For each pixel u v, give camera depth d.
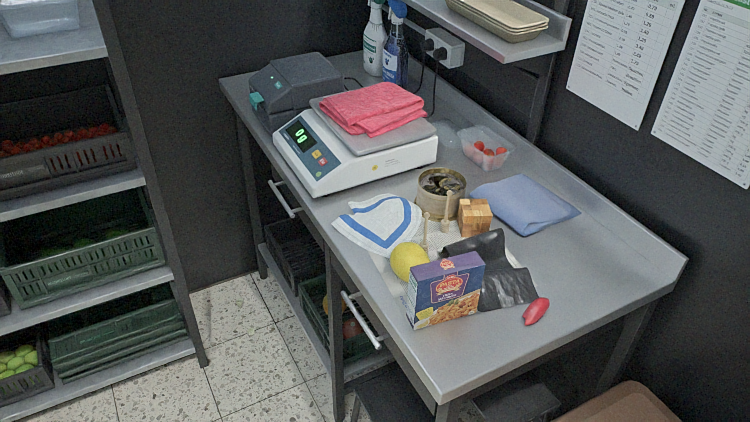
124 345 1.862
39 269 1.559
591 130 1.288
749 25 0.913
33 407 1.768
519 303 1.096
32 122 1.599
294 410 1.911
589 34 1.203
